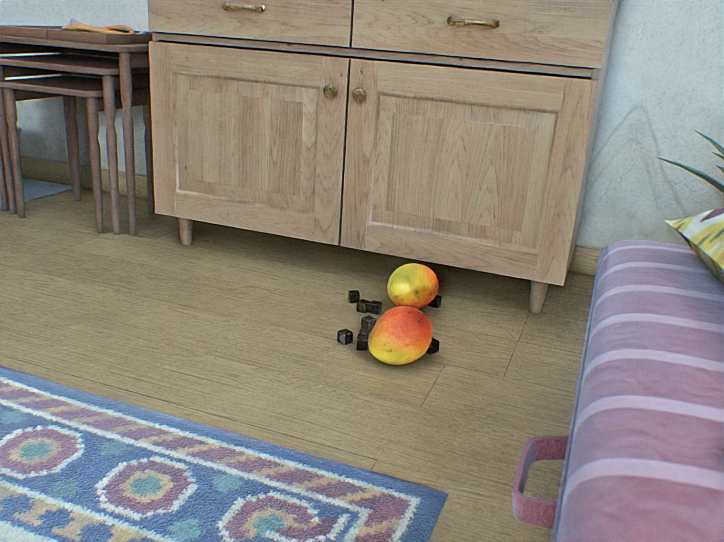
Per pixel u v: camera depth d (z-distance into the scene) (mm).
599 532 400
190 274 1868
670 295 743
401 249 1784
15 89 2127
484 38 1558
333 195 1806
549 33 1508
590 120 1532
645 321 679
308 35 1700
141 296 1708
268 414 1245
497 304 1806
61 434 1139
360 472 1094
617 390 555
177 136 1928
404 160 1711
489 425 1257
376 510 1012
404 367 1447
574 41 1495
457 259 1739
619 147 1941
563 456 619
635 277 806
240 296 1747
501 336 1622
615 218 2002
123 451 1106
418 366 1455
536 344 1592
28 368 1344
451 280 1953
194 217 1980
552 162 1588
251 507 1000
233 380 1351
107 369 1359
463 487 1084
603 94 1914
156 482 1038
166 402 1261
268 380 1360
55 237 2085
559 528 447
